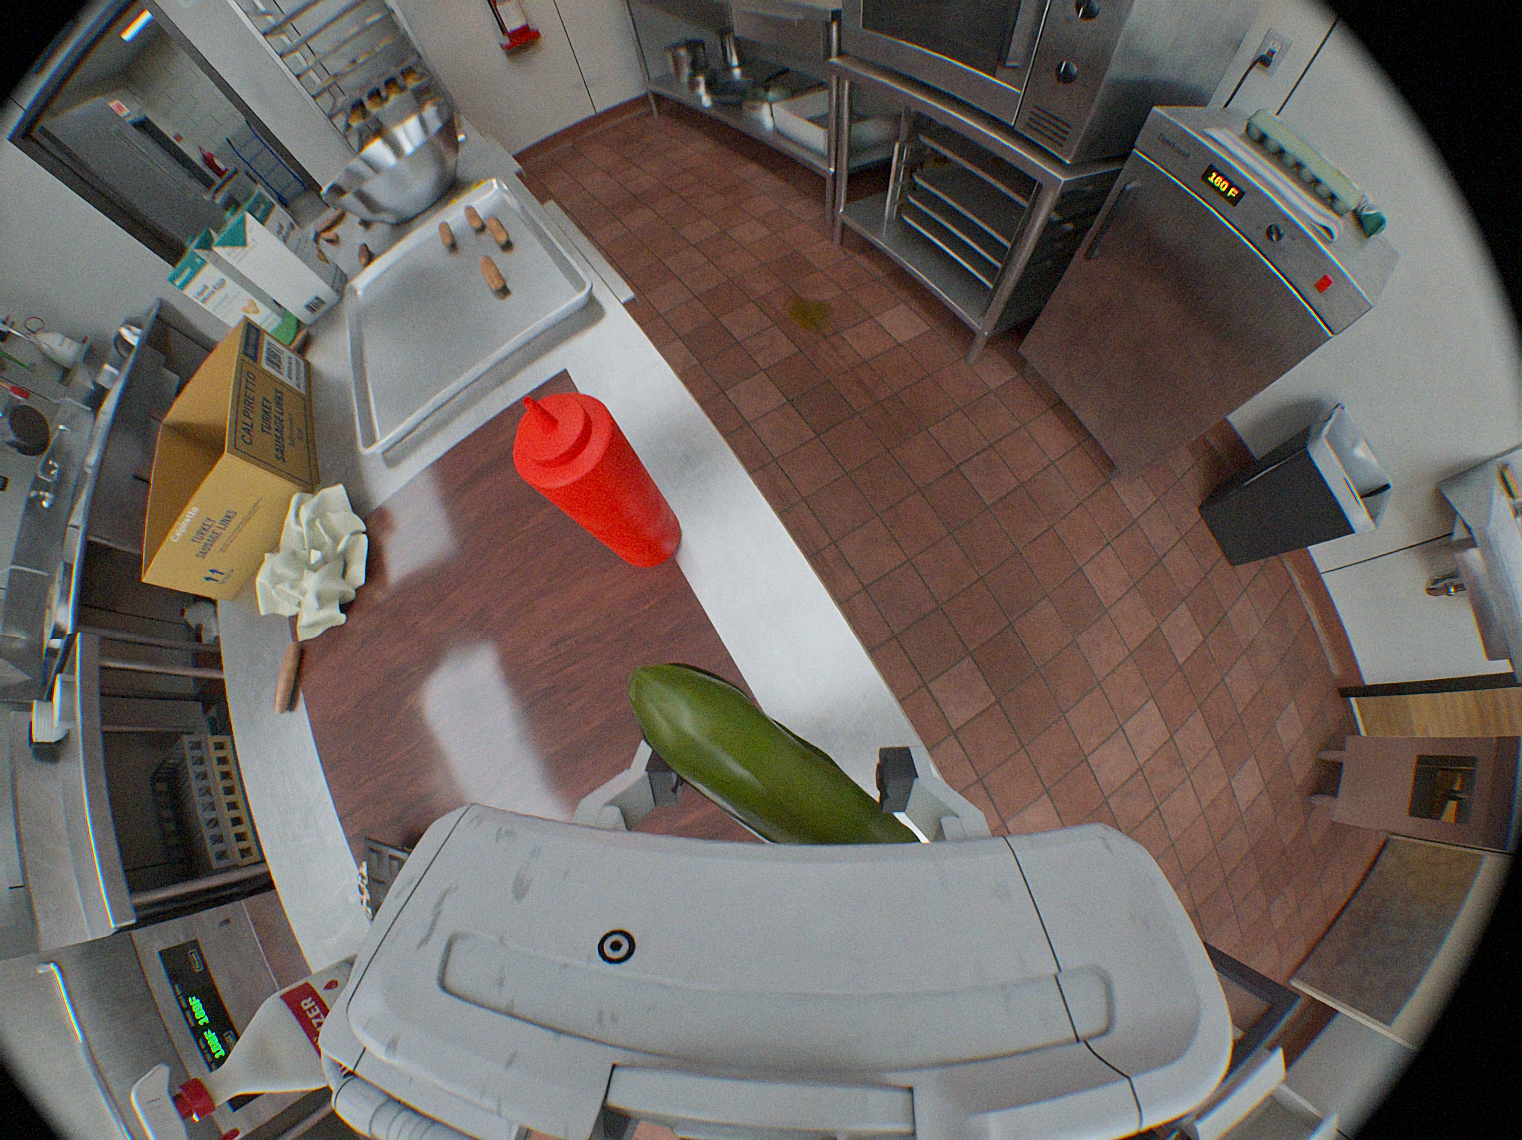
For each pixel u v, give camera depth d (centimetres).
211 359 41.1
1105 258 69.2
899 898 8.1
